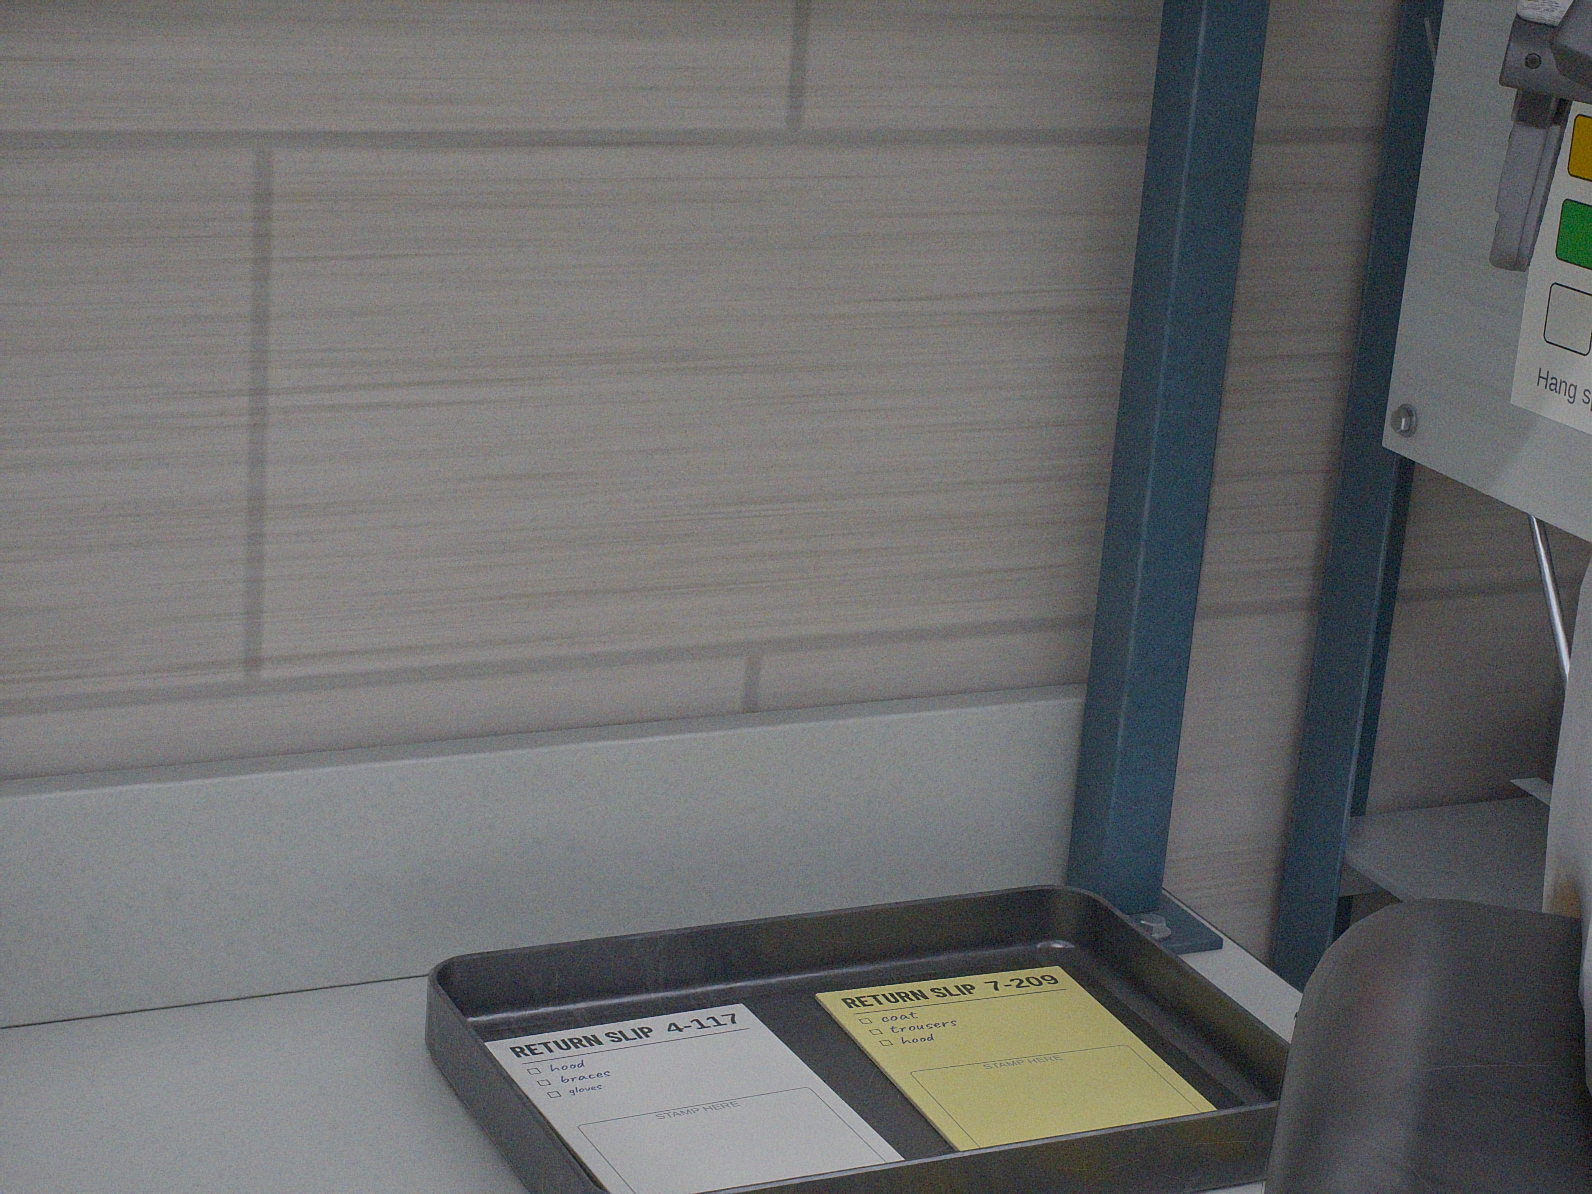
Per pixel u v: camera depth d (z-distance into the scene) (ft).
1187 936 4.159
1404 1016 0.685
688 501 3.930
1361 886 4.514
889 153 3.896
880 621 4.108
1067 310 4.080
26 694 3.639
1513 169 2.980
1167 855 4.437
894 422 4.022
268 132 3.551
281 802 3.741
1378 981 0.706
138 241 3.527
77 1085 3.565
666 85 3.740
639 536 3.916
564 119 3.698
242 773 3.715
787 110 3.818
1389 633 4.418
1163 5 3.896
